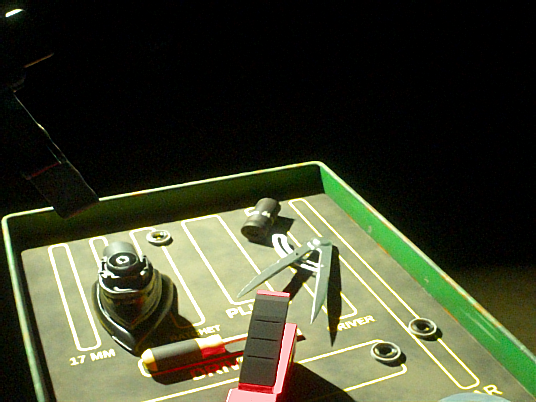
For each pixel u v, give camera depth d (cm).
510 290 190.3
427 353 67.8
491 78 356.0
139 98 317.9
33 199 231.8
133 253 69.0
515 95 333.7
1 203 228.9
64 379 63.3
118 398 61.4
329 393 62.7
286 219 90.8
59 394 61.5
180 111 303.9
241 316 72.8
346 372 65.3
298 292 76.8
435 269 73.8
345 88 334.3
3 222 80.4
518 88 343.5
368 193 239.8
